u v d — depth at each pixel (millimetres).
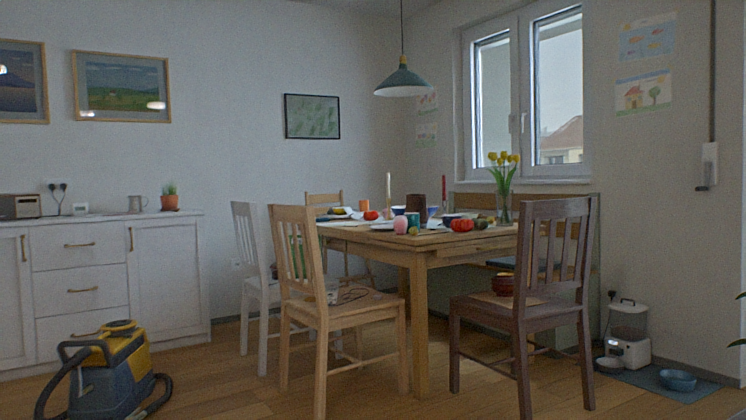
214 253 3566
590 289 2804
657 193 2551
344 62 4067
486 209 3606
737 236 2255
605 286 2831
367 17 4167
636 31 2594
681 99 2425
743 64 2197
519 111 3408
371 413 2156
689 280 2442
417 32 4179
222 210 3585
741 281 2252
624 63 2660
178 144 3413
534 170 3314
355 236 2598
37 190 2999
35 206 2805
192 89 3449
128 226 2900
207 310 3154
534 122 3327
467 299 2267
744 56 2194
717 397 2203
